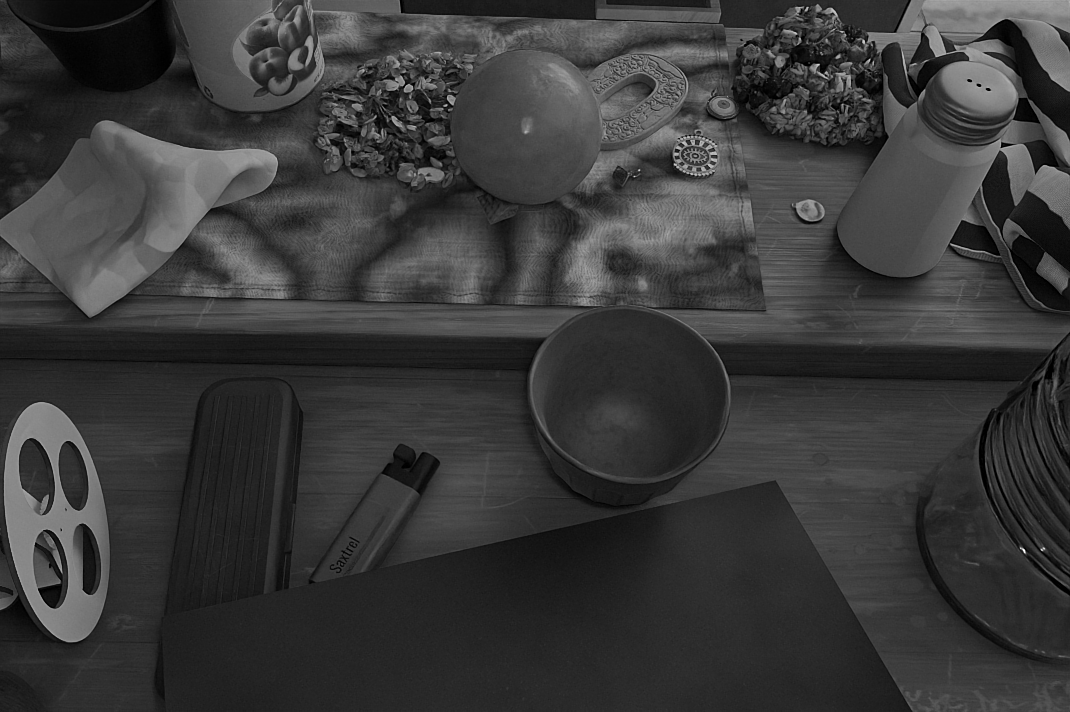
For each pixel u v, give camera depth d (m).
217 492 0.392
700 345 0.384
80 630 0.359
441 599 0.357
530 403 0.366
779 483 0.437
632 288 0.453
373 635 0.344
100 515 0.405
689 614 0.366
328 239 0.463
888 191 0.423
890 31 1.112
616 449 0.424
